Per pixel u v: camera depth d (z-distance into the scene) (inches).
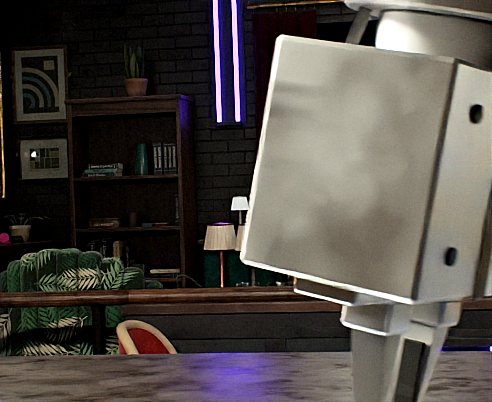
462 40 16.34
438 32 16.38
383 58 15.03
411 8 16.39
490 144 15.91
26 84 332.58
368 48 15.16
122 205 327.33
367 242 15.07
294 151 15.59
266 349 143.04
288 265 15.60
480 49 16.37
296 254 15.55
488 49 16.40
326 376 46.52
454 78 14.62
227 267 318.93
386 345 16.67
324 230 15.36
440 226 15.02
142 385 45.85
